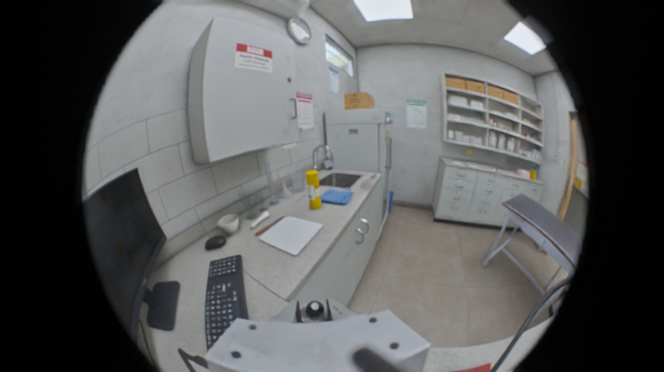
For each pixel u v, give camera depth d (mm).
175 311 186
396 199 2570
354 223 791
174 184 435
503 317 427
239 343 52
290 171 1150
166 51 178
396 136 2209
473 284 935
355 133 1343
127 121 149
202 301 270
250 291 351
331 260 589
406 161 2274
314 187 754
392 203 2622
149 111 246
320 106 1366
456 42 1041
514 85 845
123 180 151
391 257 1539
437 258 1394
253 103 519
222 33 269
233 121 461
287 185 1115
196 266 392
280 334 73
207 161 421
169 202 415
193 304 247
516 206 785
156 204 352
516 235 1217
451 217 1821
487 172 1371
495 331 367
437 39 1166
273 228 640
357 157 1419
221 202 678
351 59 1894
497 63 873
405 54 1620
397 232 1926
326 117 1406
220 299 280
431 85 1661
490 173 1358
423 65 1580
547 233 325
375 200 1217
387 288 1185
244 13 412
